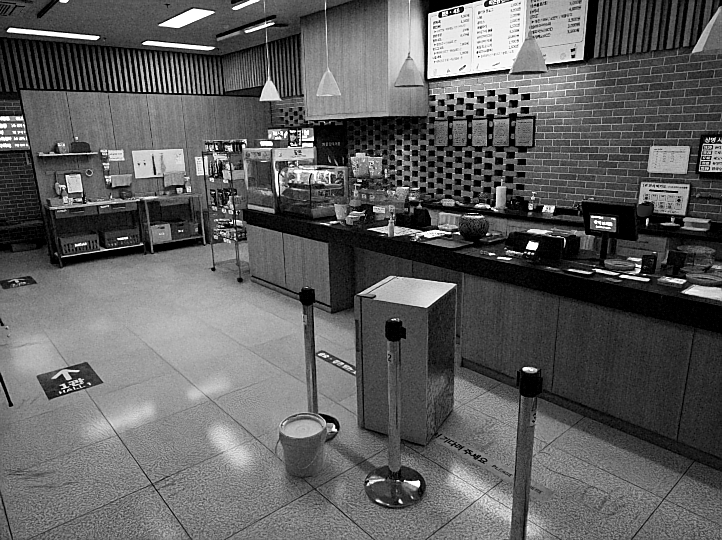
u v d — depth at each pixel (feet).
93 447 9.786
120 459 9.403
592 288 9.719
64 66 27.669
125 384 12.254
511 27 17.438
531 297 10.849
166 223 26.324
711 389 8.546
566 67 16.483
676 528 7.513
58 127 23.256
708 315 8.313
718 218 14.090
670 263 9.744
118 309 17.611
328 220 16.923
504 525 7.640
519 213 17.499
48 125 22.989
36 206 28.127
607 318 9.674
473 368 12.533
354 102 21.098
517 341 11.334
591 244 15.248
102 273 22.333
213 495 8.410
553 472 8.793
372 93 20.198
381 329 9.379
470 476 8.737
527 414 6.092
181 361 13.439
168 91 31.578
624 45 14.921
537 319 10.839
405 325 9.104
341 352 13.779
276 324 15.907
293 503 8.189
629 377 9.568
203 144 27.847
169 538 7.531
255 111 29.509
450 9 19.153
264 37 27.311
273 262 18.955
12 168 27.092
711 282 9.108
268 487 8.573
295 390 11.792
